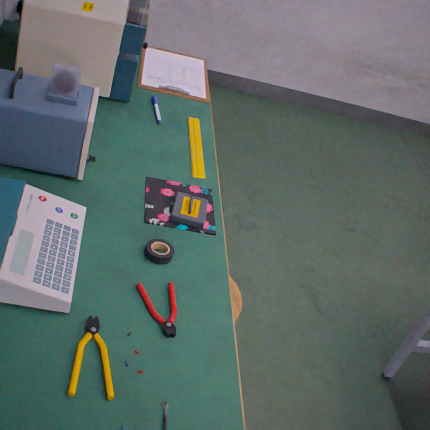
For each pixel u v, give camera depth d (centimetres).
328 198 327.1
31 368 104.2
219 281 134.4
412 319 268.3
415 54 387.8
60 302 113.4
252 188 314.6
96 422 99.6
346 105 409.4
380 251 302.3
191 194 155.8
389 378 235.4
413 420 222.7
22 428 94.9
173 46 378.1
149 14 364.2
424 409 228.3
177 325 121.3
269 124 374.4
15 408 97.3
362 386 229.8
